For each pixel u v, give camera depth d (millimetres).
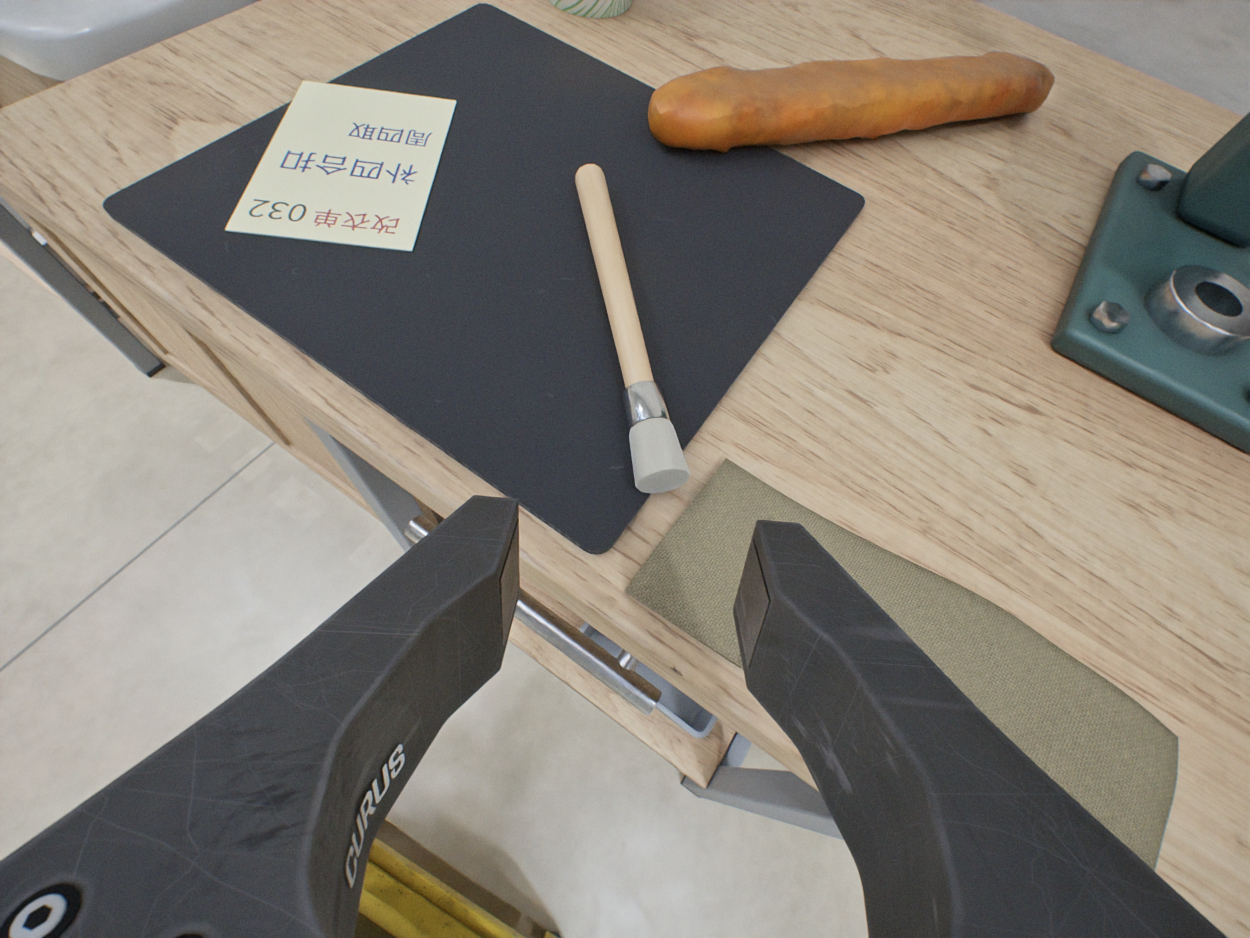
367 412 194
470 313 213
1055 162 312
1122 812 159
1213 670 186
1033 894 59
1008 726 168
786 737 162
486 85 279
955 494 206
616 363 210
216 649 918
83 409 1080
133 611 930
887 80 278
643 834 868
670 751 762
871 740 78
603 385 205
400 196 235
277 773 62
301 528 1023
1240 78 365
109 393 1101
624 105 284
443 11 312
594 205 230
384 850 712
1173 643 188
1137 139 333
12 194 230
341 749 67
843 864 880
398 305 211
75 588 936
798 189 269
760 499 192
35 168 227
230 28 283
